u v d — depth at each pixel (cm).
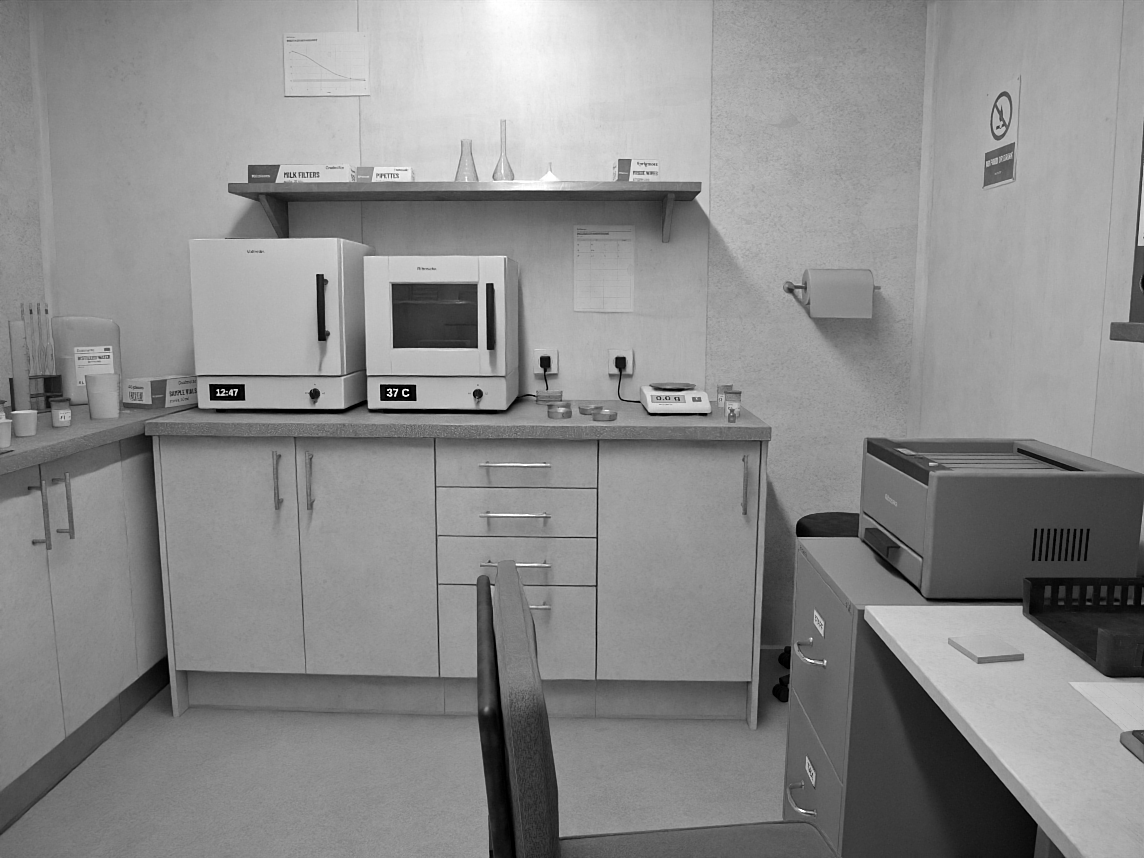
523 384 299.4
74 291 298.9
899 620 138.0
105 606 227.9
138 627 244.9
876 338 294.0
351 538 243.4
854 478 301.0
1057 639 128.5
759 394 297.8
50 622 203.8
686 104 284.9
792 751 195.9
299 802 210.1
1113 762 93.8
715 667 246.0
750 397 298.0
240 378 252.0
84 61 287.7
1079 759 94.6
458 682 255.6
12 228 278.3
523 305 295.6
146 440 249.5
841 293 276.9
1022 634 131.7
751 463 237.5
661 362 297.1
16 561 191.4
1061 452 170.6
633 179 270.7
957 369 263.6
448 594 245.0
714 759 232.0
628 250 291.7
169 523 244.3
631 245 291.4
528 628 94.9
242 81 287.4
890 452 171.5
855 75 282.1
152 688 265.0
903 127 284.0
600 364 297.7
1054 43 205.2
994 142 237.4
